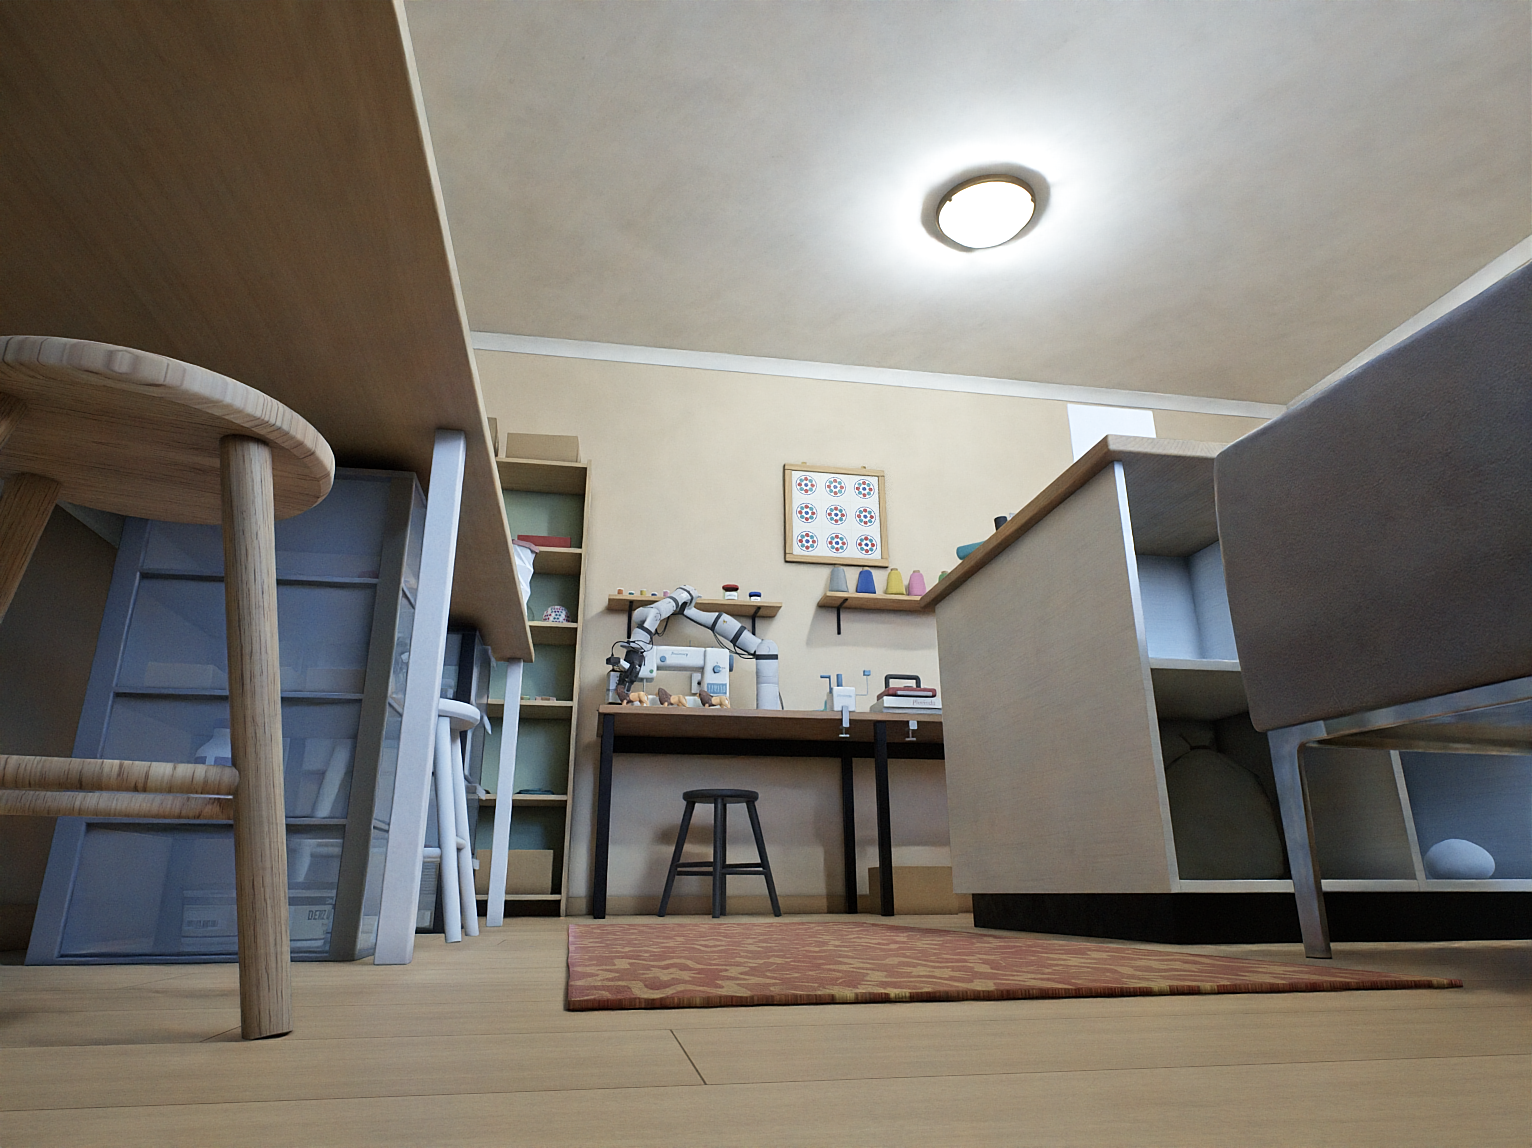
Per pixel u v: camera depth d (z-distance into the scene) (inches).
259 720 25.63
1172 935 62.05
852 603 172.60
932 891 146.89
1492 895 66.56
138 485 32.50
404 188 36.42
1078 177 139.90
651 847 156.16
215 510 34.64
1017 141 133.14
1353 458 47.35
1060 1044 21.43
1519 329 39.96
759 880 157.49
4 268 40.97
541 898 138.44
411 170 35.51
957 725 97.39
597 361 182.53
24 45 30.23
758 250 155.52
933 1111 14.92
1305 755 74.35
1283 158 136.42
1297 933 63.20
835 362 188.45
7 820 59.23
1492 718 48.67
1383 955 50.46
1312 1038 22.16
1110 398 200.07
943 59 119.99
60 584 63.67
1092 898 72.02
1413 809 85.64
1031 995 30.44
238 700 25.77
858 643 173.67
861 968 40.93
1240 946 59.18
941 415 192.22
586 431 177.53
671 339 180.42
